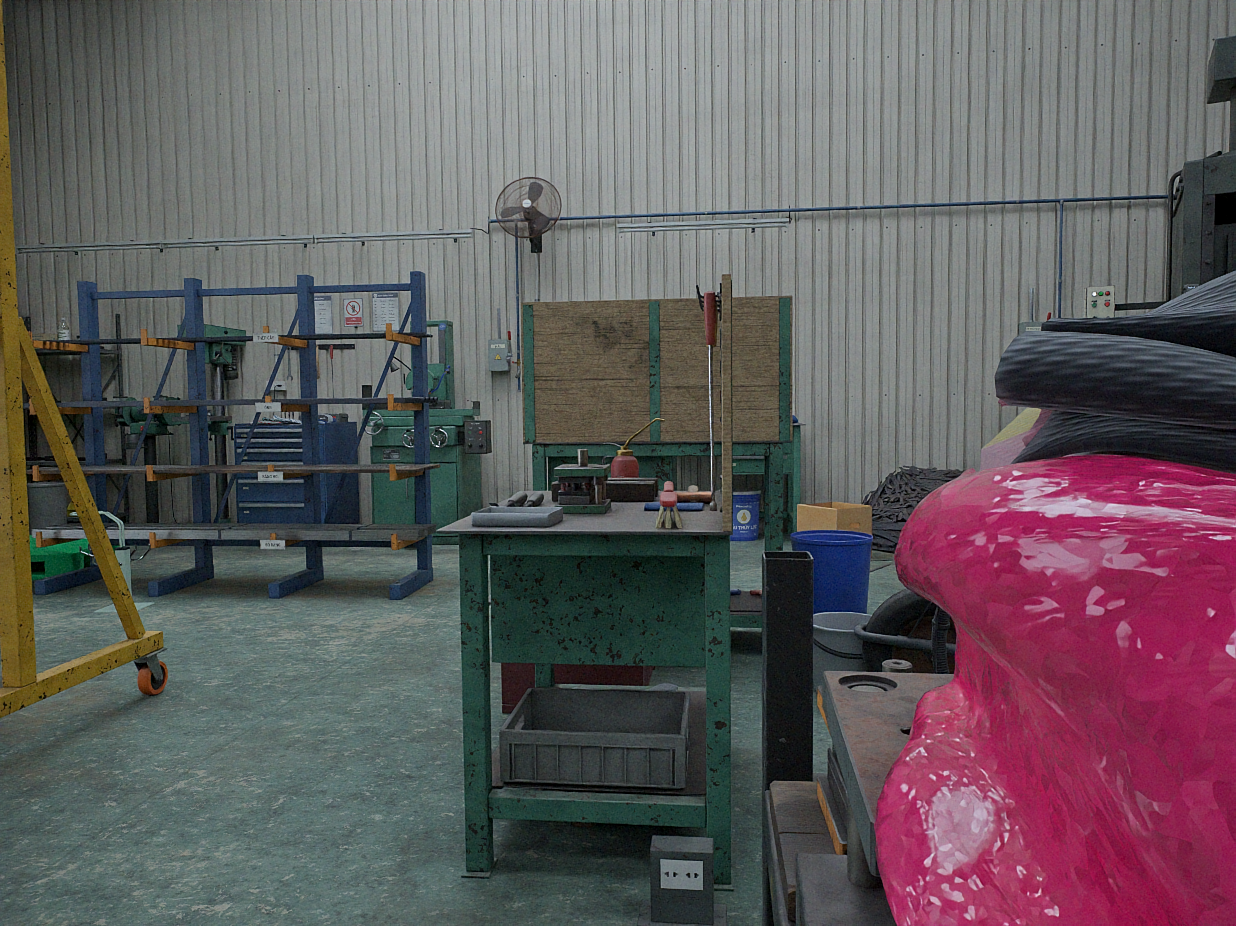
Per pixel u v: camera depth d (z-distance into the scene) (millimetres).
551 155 7046
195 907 1801
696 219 6942
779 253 6889
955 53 6637
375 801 2279
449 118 7105
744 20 6798
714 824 1848
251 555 6182
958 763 346
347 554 6178
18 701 2519
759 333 3442
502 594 2116
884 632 2788
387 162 7183
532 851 2013
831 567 3558
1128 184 6570
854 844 588
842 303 6840
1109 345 263
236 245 6989
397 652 3673
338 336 4844
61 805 2277
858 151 6759
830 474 6945
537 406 3560
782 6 6759
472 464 6865
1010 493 246
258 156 7303
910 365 6810
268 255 7345
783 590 921
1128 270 6603
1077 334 279
